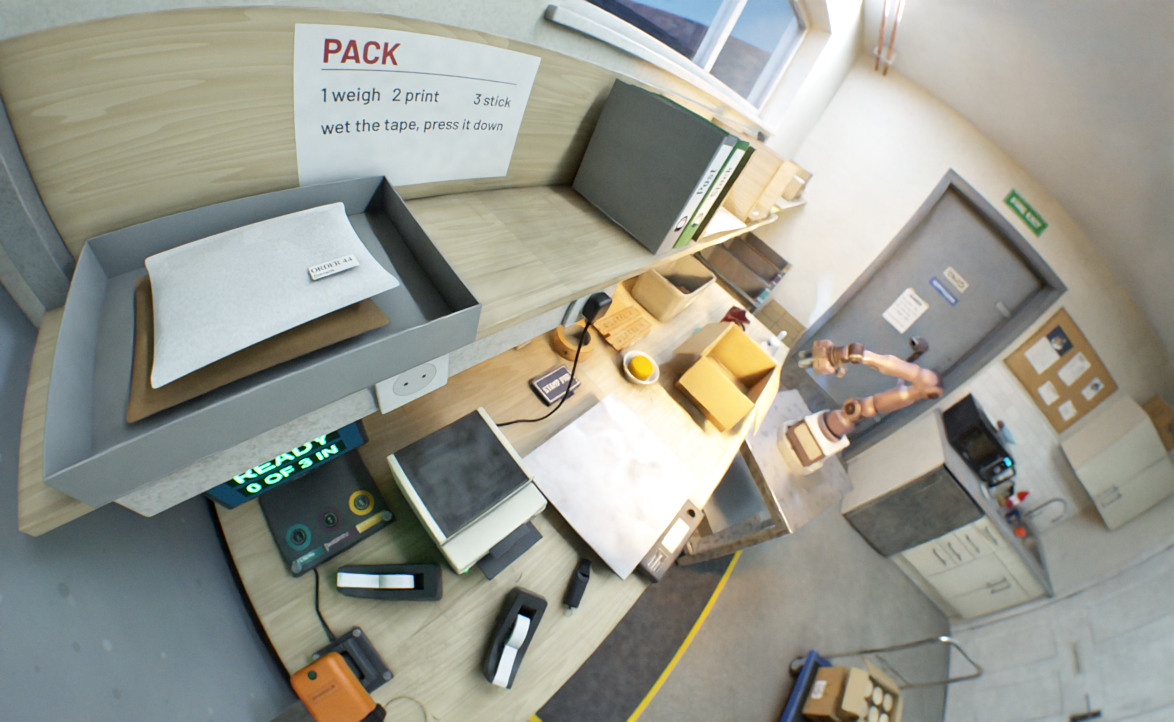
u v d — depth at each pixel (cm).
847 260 201.4
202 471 16.9
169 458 11.3
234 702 13.7
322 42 21.0
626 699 87.8
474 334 29.4
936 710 84.5
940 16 69.5
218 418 13.4
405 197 40.8
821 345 92.8
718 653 109.9
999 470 121.8
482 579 46.7
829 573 155.3
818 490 109.1
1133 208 41.9
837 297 213.0
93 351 11.4
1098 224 70.5
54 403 6.4
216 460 17.8
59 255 9.8
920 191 156.0
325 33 20.6
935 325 179.8
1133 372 70.1
